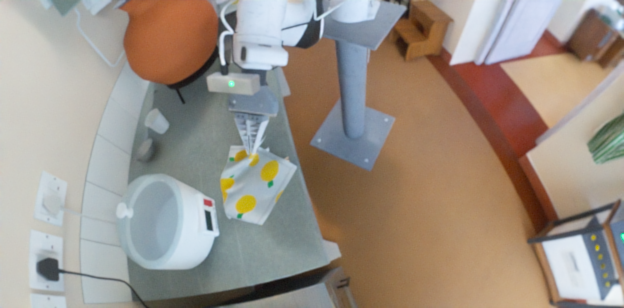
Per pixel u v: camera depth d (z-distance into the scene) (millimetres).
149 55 329
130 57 319
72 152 238
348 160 1372
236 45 288
